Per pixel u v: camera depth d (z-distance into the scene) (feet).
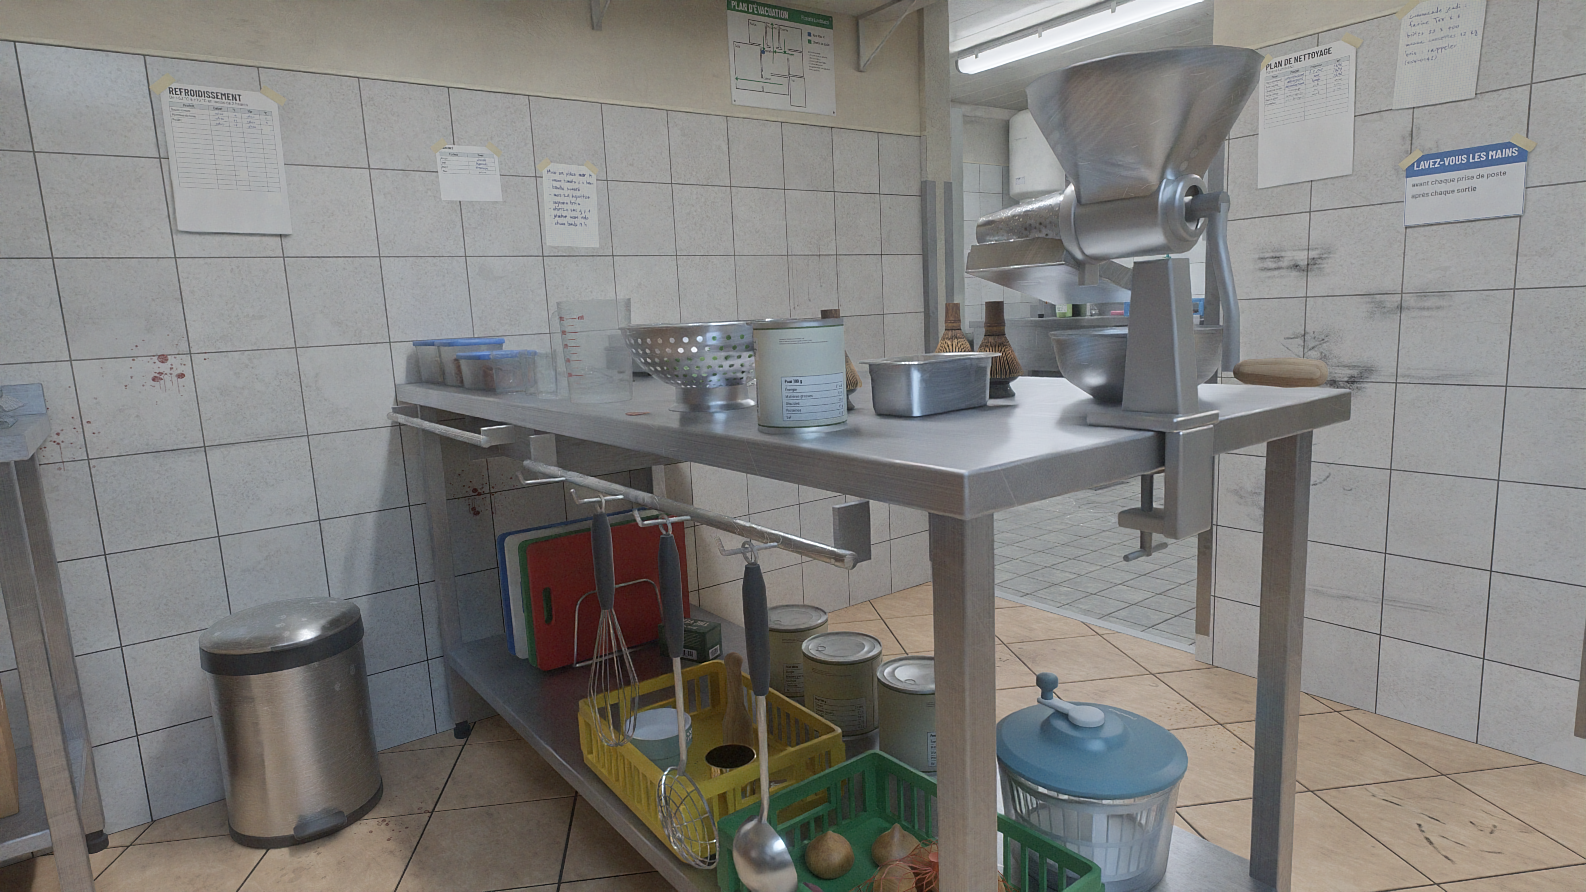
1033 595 10.204
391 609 7.131
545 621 6.709
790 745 5.366
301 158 6.441
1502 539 6.186
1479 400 6.186
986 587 2.487
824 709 5.411
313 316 6.589
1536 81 5.717
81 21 5.650
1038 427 2.939
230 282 6.259
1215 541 7.867
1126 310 17.673
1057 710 4.191
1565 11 5.562
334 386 6.721
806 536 9.628
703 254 8.512
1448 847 5.315
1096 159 2.702
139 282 5.952
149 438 6.071
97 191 5.774
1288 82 6.877
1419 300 6.391
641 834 4.519
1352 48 6.502
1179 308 2.725
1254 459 7.494
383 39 6.690
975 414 3.356
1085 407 3.403
